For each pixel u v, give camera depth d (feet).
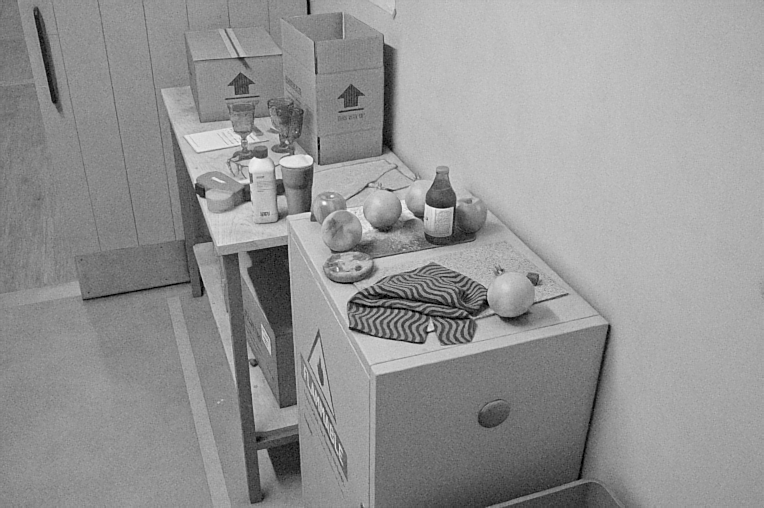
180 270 10.780
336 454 5.364
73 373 9.165
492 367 4.355
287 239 6.115
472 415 4.492
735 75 3.333
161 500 7.491
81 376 9.118
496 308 4.426
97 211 9.953
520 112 5.150
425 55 6.500
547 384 4.591
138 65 9.253
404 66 6.994
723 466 3.817
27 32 8.655
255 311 7.607
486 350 4.276
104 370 9.221
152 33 9.131
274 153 7.533
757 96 3.237
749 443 3.619
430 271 4.928
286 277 7.888
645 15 3.817
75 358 9.416
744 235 3.438
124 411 8.596
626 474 4.654
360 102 7.140
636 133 4.038
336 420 5.186
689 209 3.750
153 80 9.403
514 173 5.369
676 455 4.162
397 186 6.881
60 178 9.580
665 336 4.087
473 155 5.942
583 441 4.988
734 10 3.277
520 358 4.399
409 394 4.229
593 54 4.277
